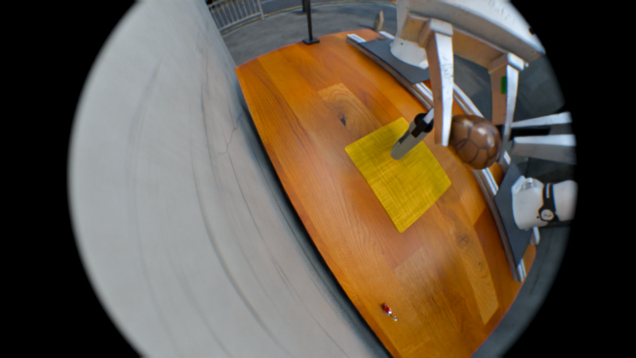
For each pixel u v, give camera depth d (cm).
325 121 38.2
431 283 25.4
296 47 51.4
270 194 34.5
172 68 9.9
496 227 27.5
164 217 5.4
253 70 47.3
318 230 30.6
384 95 41.2
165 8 7.3
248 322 6.3
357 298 25.8
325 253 29.2
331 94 41.2
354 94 41.2
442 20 5.4
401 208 31.2
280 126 38.2
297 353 7.0
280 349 6.3
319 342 10.6
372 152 35.2
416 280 26.1
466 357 14.1
